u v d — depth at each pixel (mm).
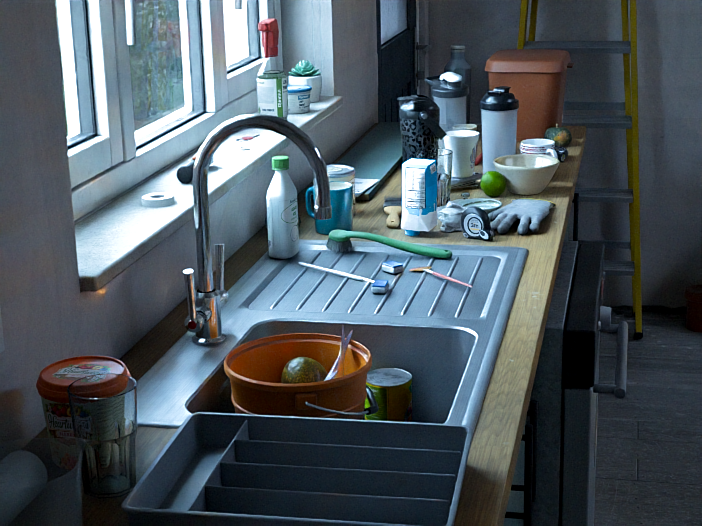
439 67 4820
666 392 4154
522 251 2456
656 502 3424
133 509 1384
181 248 2221
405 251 2463
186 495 1506
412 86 4610
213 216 2386
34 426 1690
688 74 4636
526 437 1898
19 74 1612
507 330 2039
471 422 1685
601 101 4728
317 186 1901
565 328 2431
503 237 2572
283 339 1987
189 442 1608
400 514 1405
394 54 4242
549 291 2244
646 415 3980
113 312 1936
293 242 2457
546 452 2387
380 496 1406
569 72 4723
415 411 2101
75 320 1803
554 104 3459
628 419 3955
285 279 2346
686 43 4607
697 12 4570
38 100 1666
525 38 4598
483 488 1511
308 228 2677
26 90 1632
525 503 1928
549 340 2326
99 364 1621
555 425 2369
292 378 1929
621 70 4682
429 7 4766
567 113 4766
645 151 4744
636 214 4548
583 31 4672
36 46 1655
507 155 2986
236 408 1862
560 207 2796
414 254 2483
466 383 1821
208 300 1982
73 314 1796
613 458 3689
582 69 4710
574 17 4665
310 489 1487
